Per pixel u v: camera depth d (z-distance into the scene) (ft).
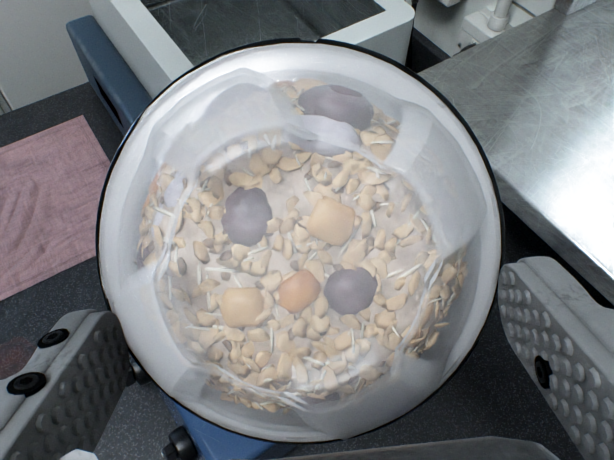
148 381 1.720
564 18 1.884
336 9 2.188
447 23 2.403
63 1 2.644
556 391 0.313
